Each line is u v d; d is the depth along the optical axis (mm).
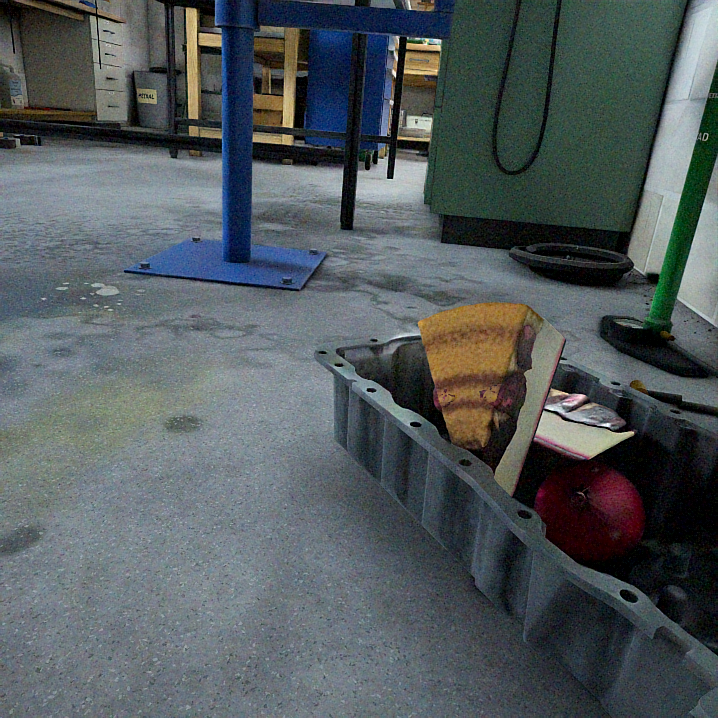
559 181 1612
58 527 472
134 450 584
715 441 453
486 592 383
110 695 344
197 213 1838
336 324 980
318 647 387
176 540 470
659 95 1515
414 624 411
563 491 457
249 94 1170
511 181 1624
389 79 3863
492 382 409
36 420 621
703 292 1209
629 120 1542
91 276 1121
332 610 416
